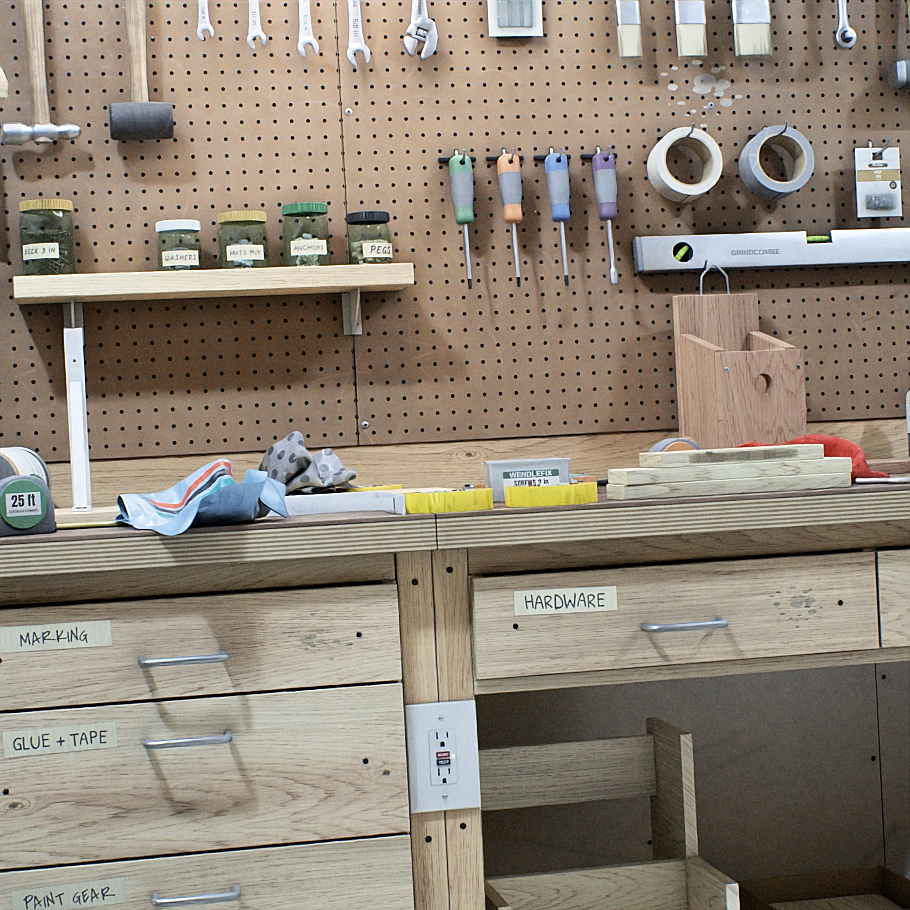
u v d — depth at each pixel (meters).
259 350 2.833
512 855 2.940
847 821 3.047
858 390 3.017
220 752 2.211
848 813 3.048
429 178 2.882
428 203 2.882
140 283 2.683
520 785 2.734
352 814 2.241
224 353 2.823
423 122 2.880
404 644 2.272
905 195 3.032
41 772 2.171
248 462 2.834
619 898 2.630
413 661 2.274
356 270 2.743
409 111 2.876
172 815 2.200
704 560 2.883
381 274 2.750
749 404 2.779
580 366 2.929
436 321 2.885
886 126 3.026
